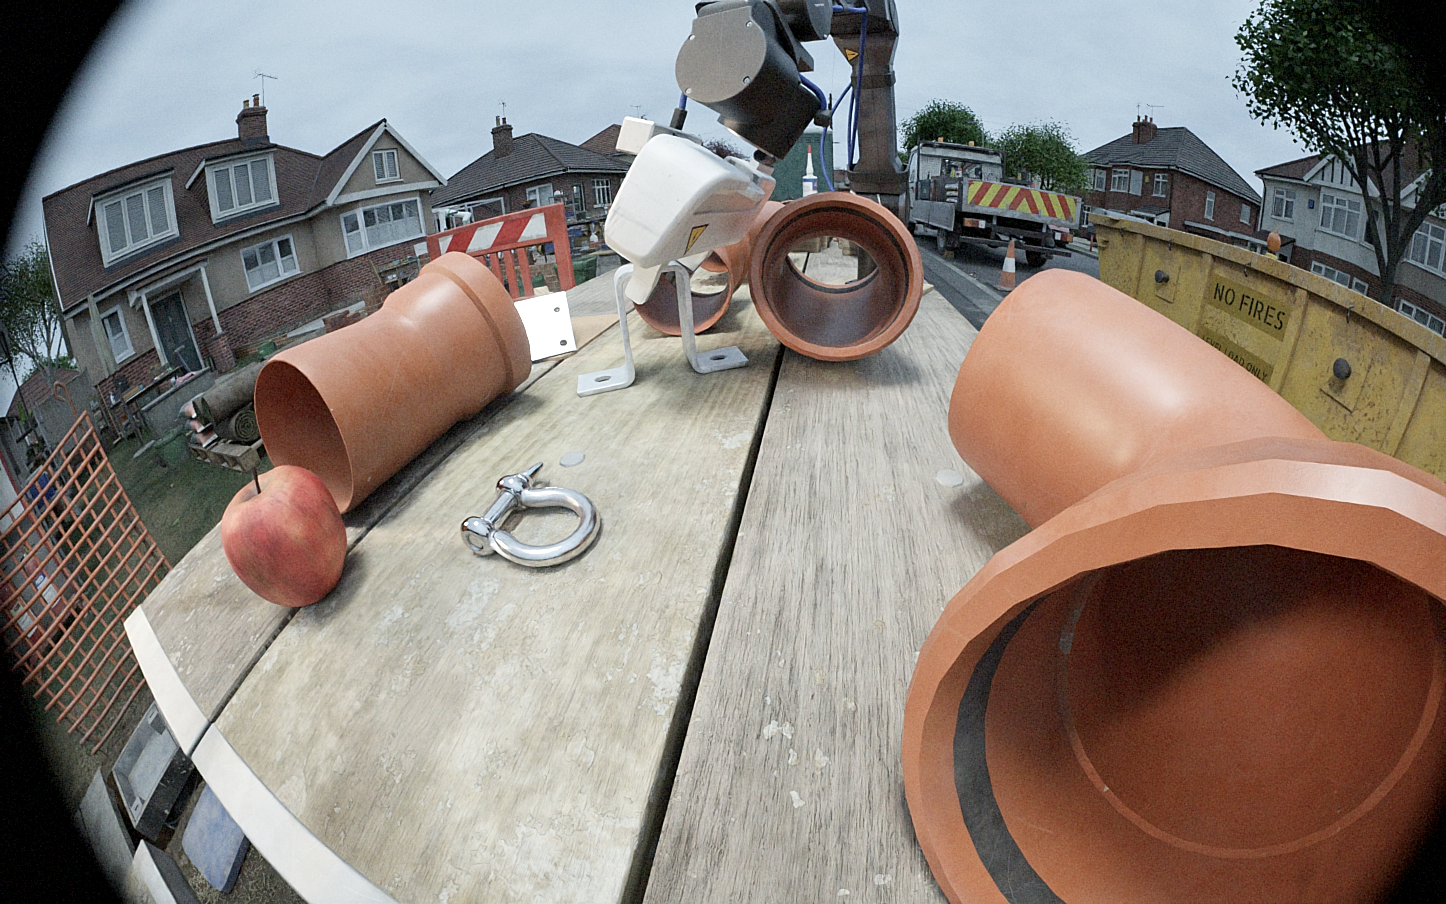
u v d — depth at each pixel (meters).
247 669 0.114
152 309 3.475
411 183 9.604
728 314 0.544
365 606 0.161
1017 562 0.058
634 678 0.144
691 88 0.198
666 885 0.084
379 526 0.213
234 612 0.138
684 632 0.162
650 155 0.212
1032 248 5.606
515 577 0.185
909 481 0.238
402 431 0.227
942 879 0.071
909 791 0.082
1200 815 0.060
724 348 0.411
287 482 0.138
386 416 0.210
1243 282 1.165
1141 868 0.057
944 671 0.072
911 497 0.226
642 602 0.175
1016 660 0.091
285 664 0.123
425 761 0.106
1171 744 0.089
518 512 0.226
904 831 0.095
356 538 0.204
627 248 0.236
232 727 0.085
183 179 3.868
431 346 0.249
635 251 0.236
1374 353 0.518
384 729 0.112
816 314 0.479
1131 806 0.075
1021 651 0.091
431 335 0.247
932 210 6.794
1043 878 0.066
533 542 0.206
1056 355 0.134
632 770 0.115
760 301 0.318
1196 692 0.101
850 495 0.231
